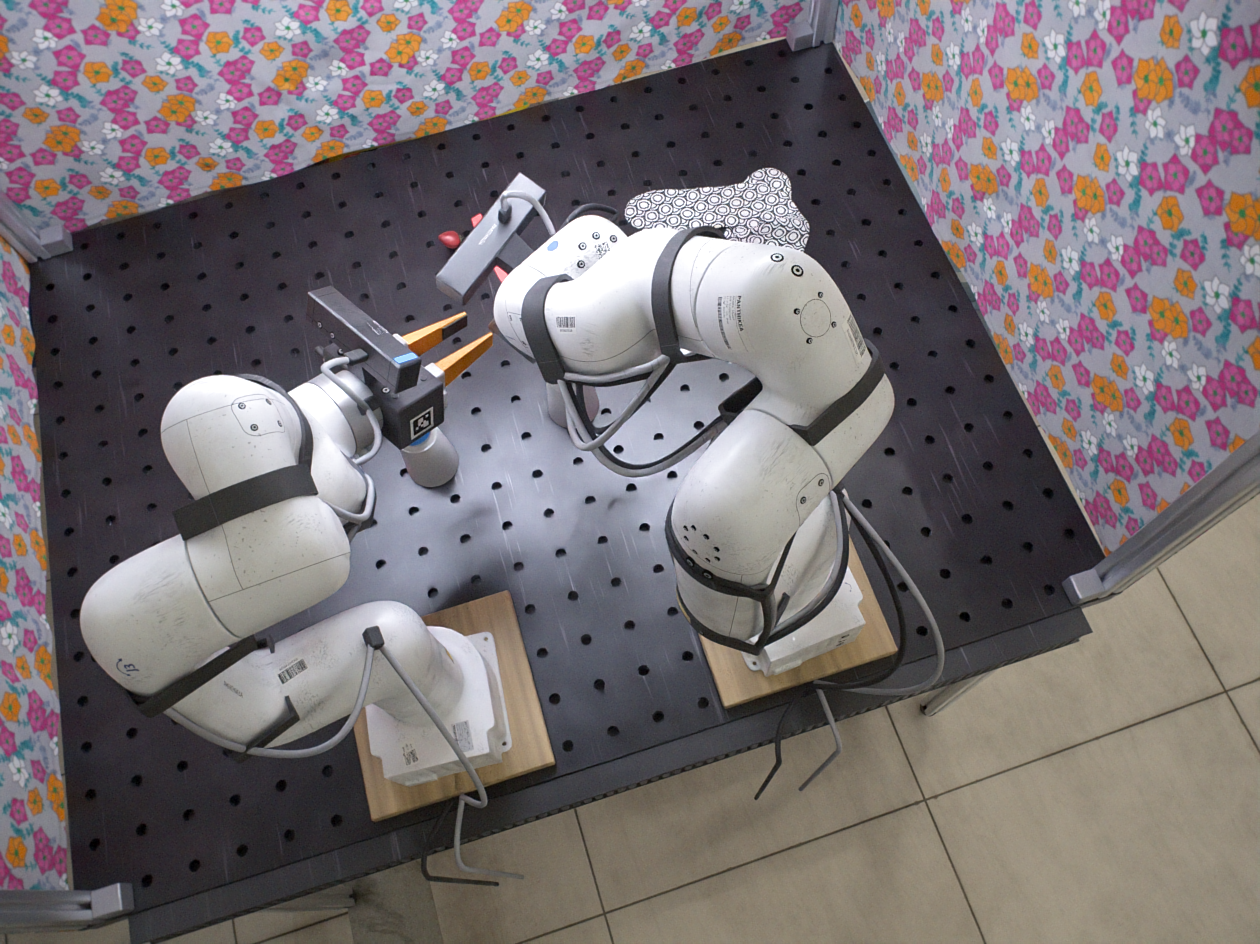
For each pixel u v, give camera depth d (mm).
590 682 1079
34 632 1096
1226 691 1829
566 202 1335
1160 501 974
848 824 1771
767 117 1377
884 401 662
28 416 1234
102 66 1157
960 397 1192
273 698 788
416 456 1114
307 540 632
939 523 1131
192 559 624
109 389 1255
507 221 869
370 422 894
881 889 1726
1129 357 961
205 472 624
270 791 1049
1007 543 1118
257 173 1361
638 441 1190
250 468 626
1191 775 1774
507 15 1263
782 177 1332
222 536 626
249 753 772
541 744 1040
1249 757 1781
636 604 1111
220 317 1289
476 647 1080
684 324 658
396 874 1772
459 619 1098
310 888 1012
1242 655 1853
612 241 777
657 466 712
